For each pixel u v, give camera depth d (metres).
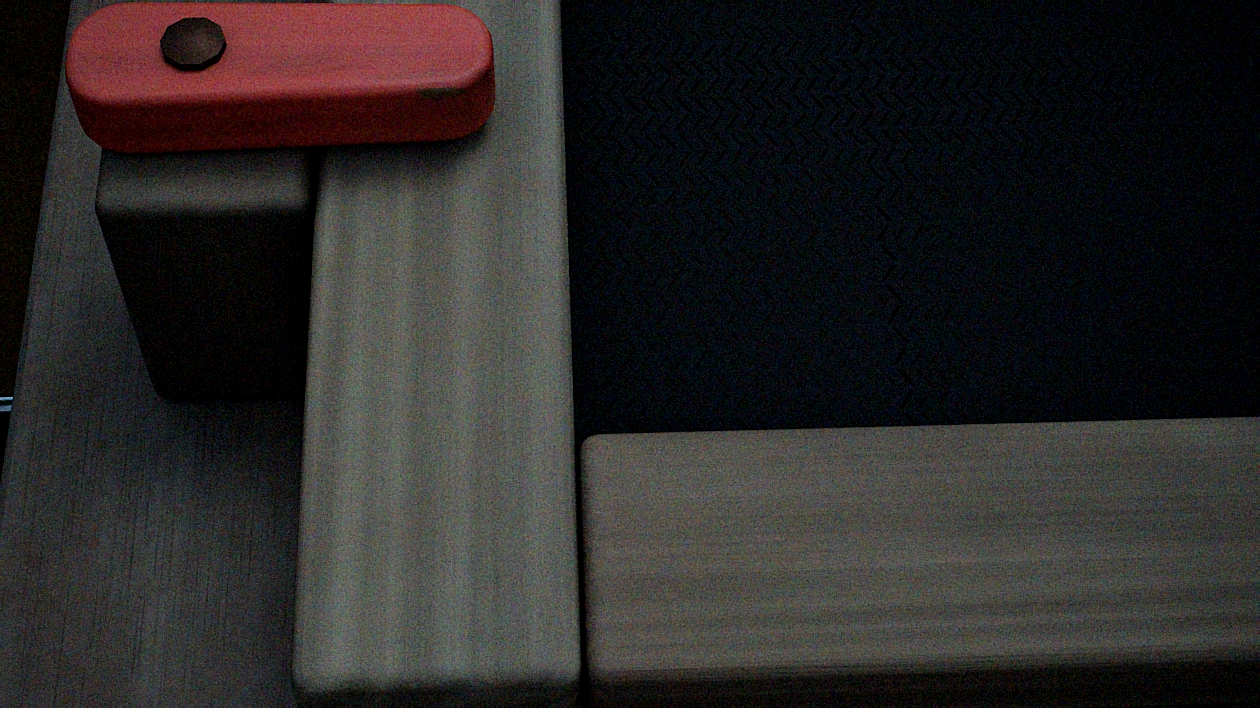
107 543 0.346
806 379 0.329
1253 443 0.297
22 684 0.332
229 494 0.352
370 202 0.318
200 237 0.320
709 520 0.288
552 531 0.287
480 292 0.309
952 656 0.278
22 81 1.048
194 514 0.350
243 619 0.339
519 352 0.303
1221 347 0.334
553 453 0.294
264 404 0.362
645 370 0.329
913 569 0.285
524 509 0.289
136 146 0.315
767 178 0.352
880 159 0.355
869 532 0.288
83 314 0.372
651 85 0.363
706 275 0.340
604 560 0.284
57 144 0.394
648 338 0.333
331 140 0.317
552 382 0.300
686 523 0.288
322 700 0.276
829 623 0.280
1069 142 0.358
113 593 0.341
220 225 0.318
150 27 0.314
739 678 0.277
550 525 0.287
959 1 0.376
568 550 0.286
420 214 0.317
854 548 0.286
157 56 0.311
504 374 0.301
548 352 0.303
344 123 0.314
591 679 0.277
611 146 0.355
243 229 0.319
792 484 0.292
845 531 0.288
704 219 0.347
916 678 0.279
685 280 0.339
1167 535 0.289
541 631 0.278
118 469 0.354
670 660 0.276
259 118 0.312
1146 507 0.291
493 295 0.309
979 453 0.295
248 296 0.334
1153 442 0.297
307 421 0.297
